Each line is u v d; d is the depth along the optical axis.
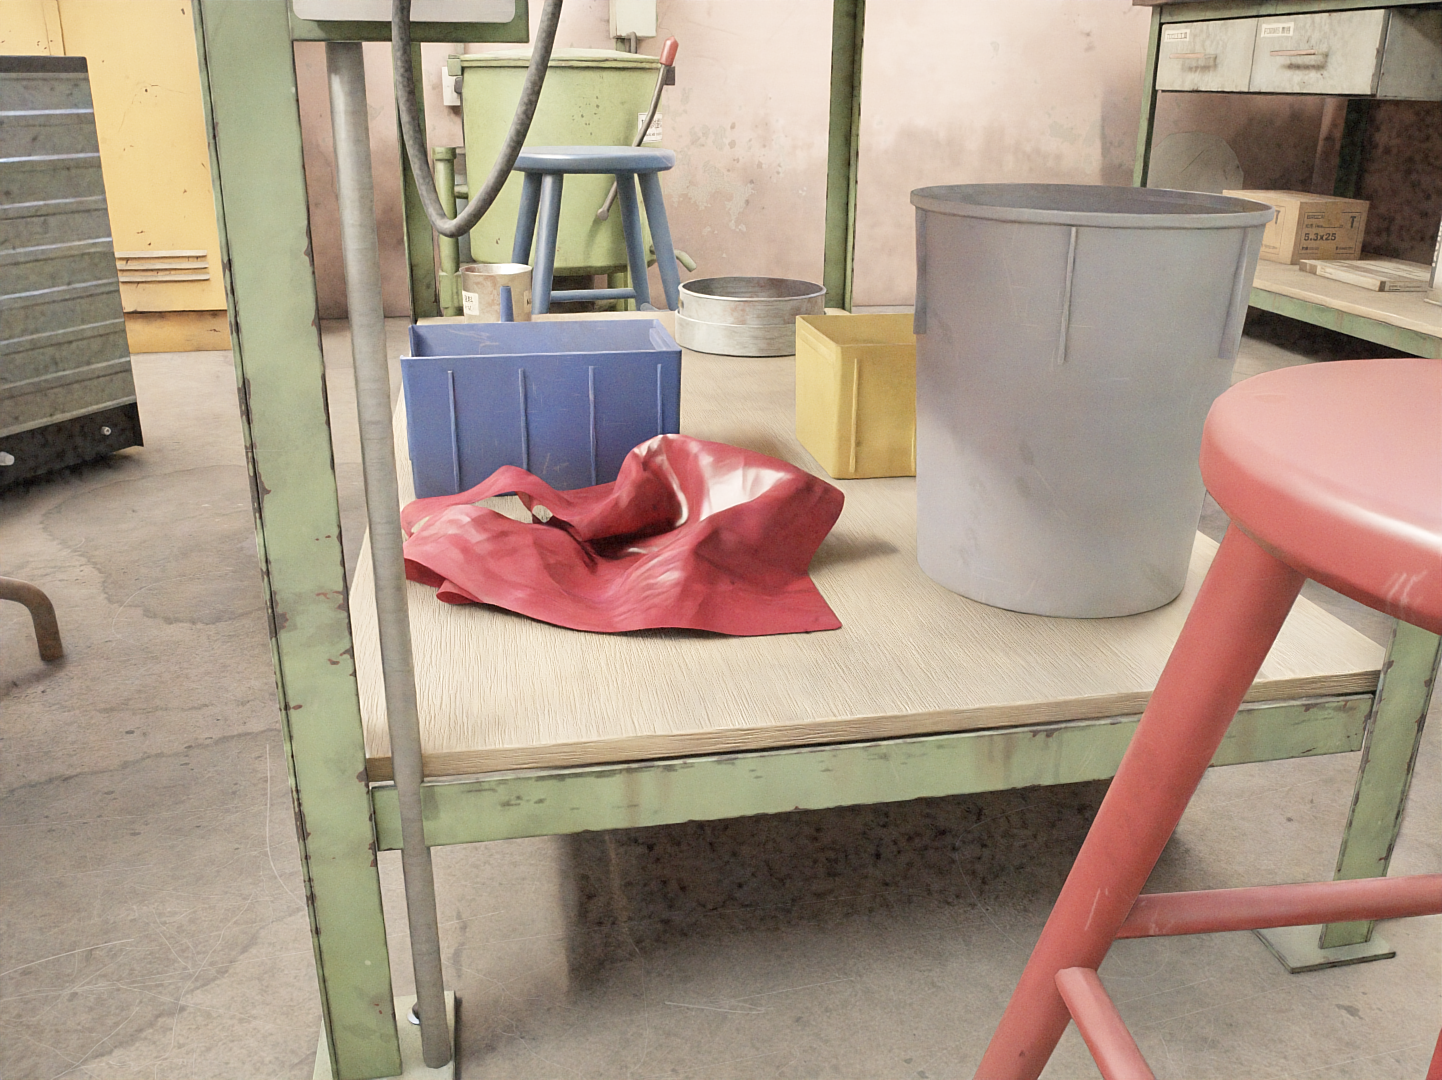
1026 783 0.725
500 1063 0.726
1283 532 0.358
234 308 0.542
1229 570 0.472
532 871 0.906
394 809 0.650
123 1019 0.752
